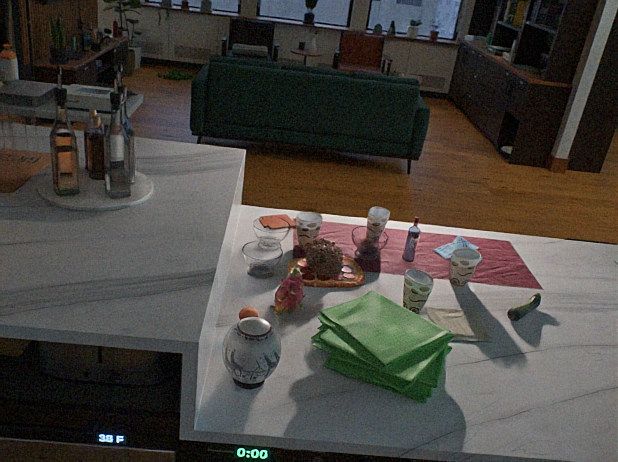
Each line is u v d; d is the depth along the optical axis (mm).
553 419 1339
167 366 1276
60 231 1398
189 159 1934
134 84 7031
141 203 1590
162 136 5440
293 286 1573
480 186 5254
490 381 1434
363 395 1335
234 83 4886
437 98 8340
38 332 1074
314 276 1762
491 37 7599
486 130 6624
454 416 1309
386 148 5160
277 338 1276
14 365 1295
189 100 6680
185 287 1246
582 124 5803
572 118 5653
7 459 1245
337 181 4939
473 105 7155
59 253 1308
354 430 1234
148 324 1116
